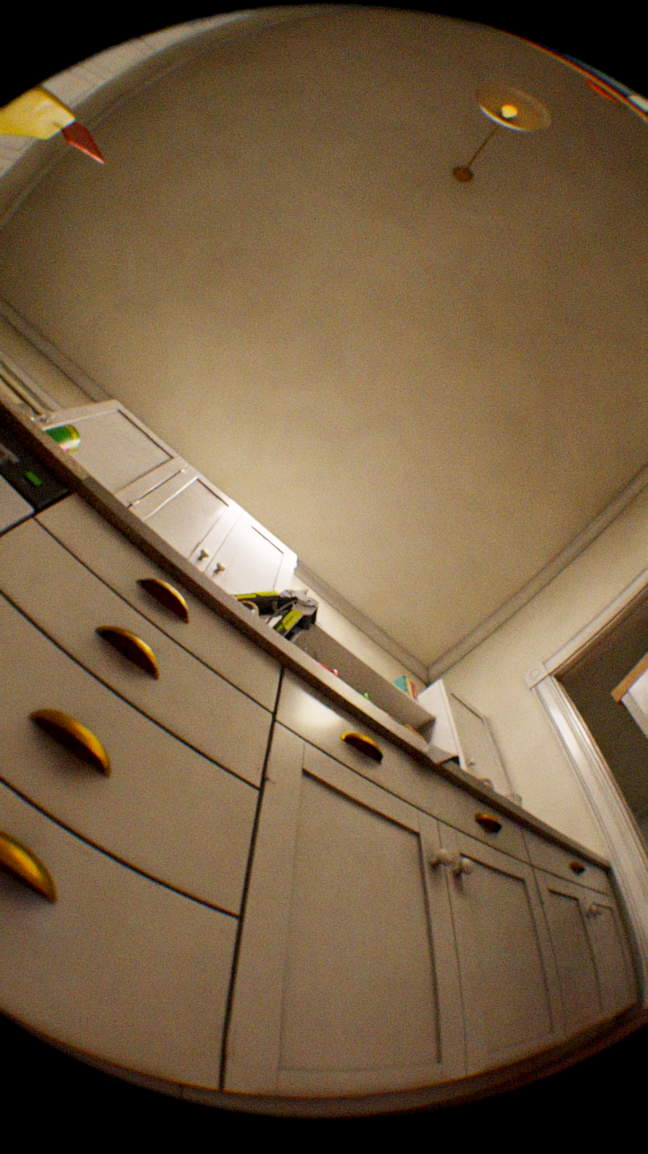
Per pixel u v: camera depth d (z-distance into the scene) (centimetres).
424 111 171.3
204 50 129.1
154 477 162.5
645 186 172.0
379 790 75.4
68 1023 13.4
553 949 65.0
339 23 114.1
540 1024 40.3
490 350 237.1
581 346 231.7
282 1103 15.4
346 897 51.2
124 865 35.3
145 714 52.4
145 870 35.7
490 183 193.4
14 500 58.2
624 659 315.8
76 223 201.9
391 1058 27.2
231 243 215.3
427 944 51.3
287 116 176.5
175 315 232.0
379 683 207.6
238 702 67.2
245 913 39.1
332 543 283.8
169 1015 22.0
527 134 171.0
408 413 253.2
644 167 162.2
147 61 109.9
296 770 64.8
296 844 53.9
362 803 69.7
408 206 204.5
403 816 74.0
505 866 82.6
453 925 57.3
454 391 247.4
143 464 164.7
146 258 216.8
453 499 271.7
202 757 53.8
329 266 221.4
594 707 334.0
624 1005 48.9
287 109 173.5
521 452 259.3
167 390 249.3
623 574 229.5
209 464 266.3
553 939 68.3
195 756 53.1
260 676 76.3
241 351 241.0
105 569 65.4
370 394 249.7
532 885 82.9
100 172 186.2
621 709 336.2
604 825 139.3
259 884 43.8
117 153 180.5
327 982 36.8
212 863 42.1
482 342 235.5
